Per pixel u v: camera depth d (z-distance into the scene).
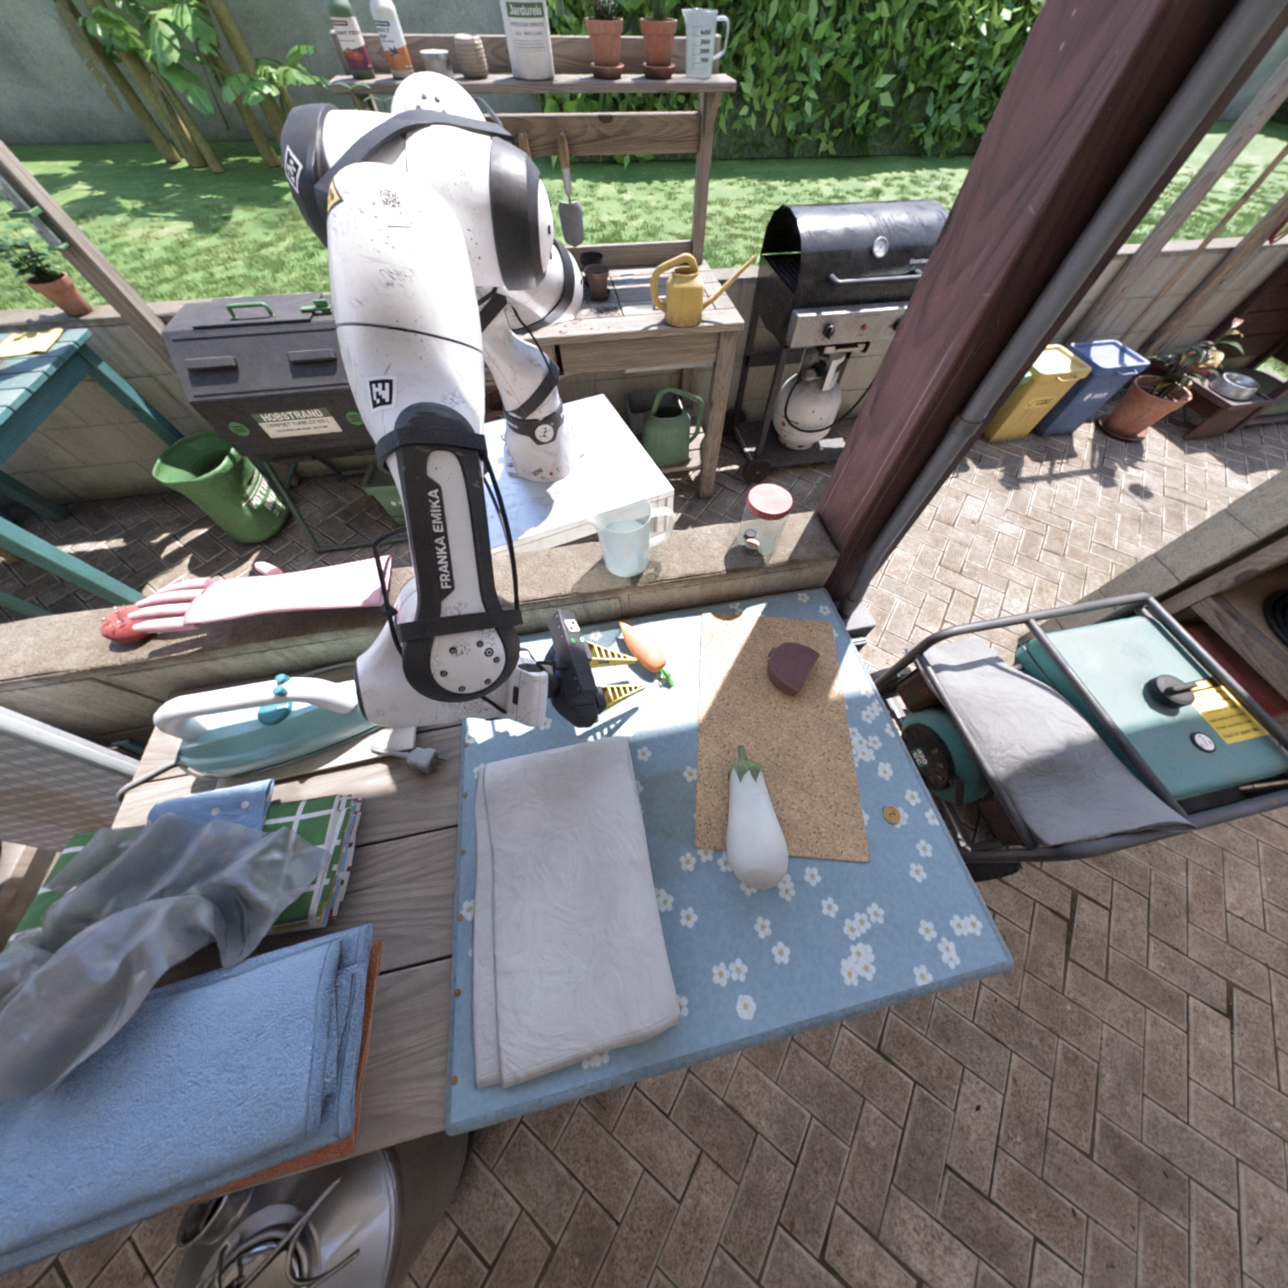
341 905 0.535
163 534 1.974
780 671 0.673
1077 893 1.295
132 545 1.937
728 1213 0.956
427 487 0.324
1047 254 0.394
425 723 0.458
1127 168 0.341
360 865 0.559
